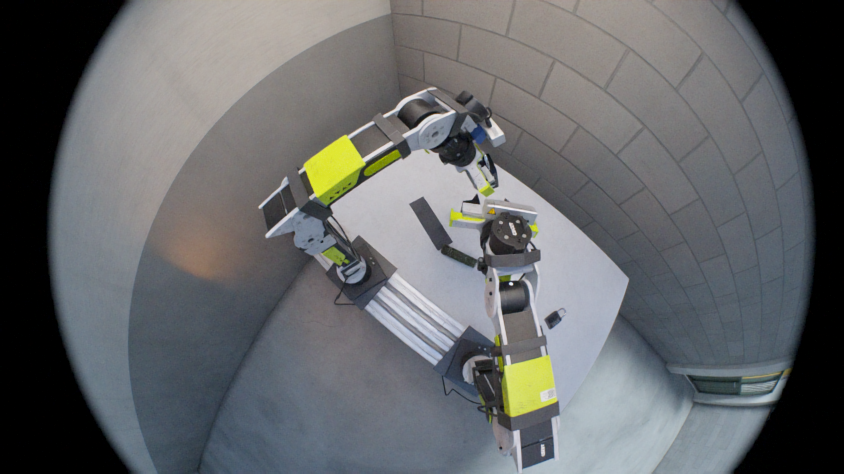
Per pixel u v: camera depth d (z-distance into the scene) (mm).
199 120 326
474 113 273
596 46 329
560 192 992
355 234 767
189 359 552
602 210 847
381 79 954
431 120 250
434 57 782
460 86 864
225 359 928
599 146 626
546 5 312
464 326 668
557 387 576
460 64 747
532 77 602
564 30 357
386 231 771
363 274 593
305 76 601
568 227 783
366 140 258
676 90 208
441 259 741
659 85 253
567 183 910
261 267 1023
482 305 690
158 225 309
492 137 326
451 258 742
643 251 763
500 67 650
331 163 248
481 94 834
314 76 635
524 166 1042
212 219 578
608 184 717
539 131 798
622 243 867
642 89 317
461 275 723
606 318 655
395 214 792
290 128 722
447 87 915
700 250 409
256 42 321
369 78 885
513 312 288
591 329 645
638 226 708
